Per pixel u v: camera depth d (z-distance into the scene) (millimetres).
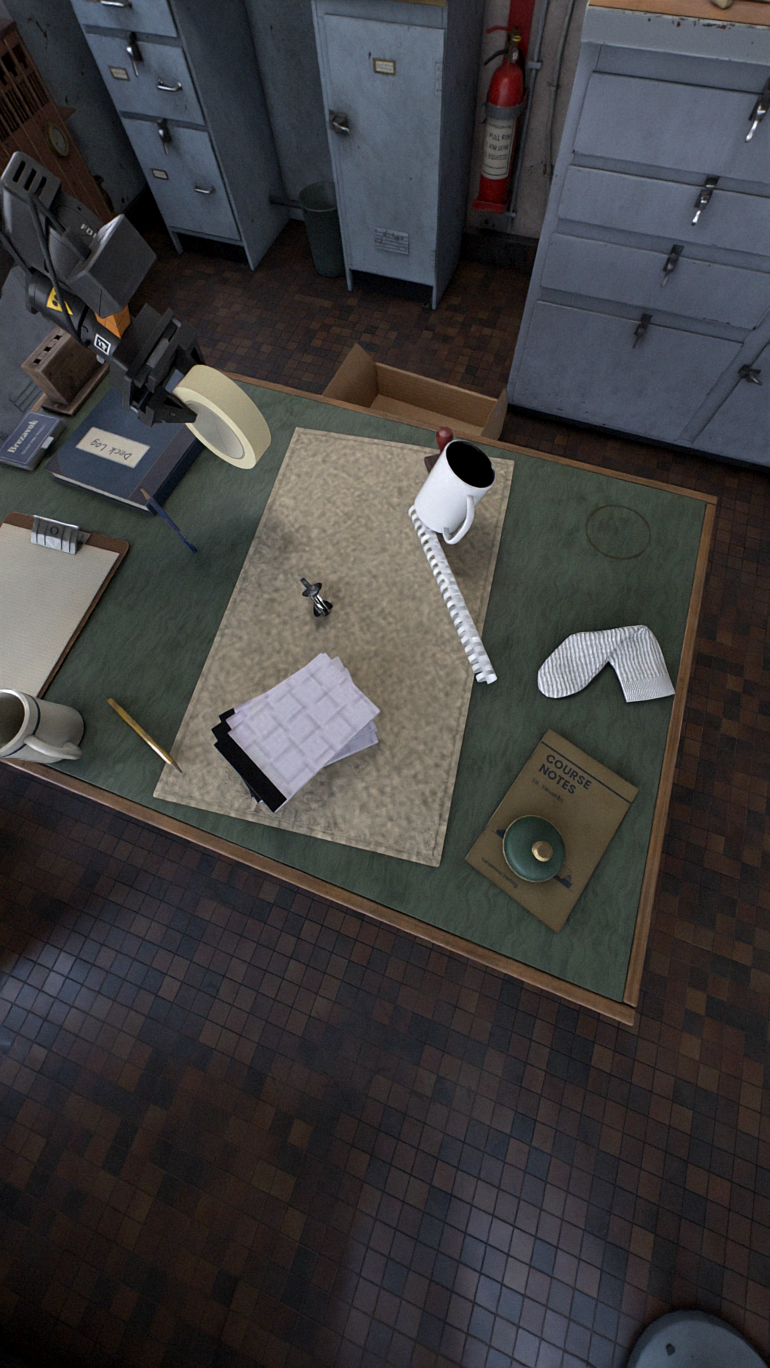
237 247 2148
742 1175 1049
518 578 619
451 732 546
